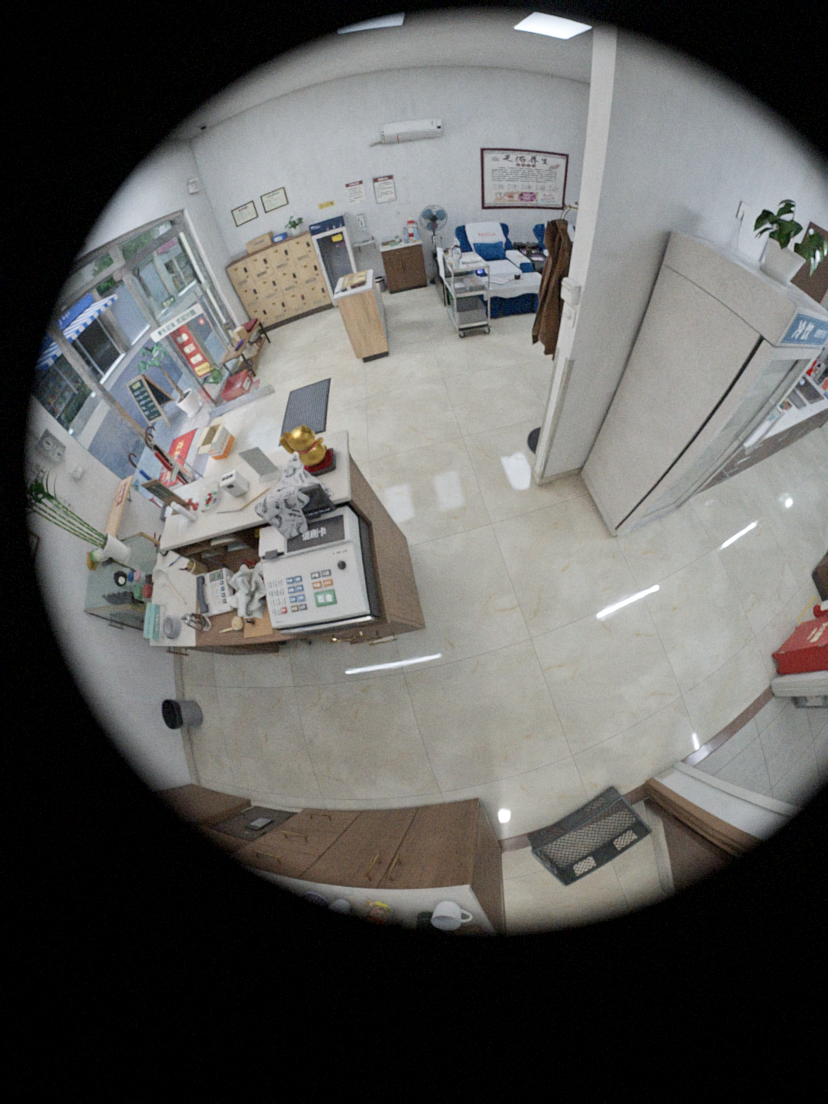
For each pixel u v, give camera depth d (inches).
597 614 64.36
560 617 64.53
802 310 17.61
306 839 19.85
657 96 12.59
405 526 78.20
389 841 23.65
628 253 32.86
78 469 28.91
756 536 71.89
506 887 23.79
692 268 28.93
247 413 106.57
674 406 42.49
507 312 136.62
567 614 64.85
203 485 37.55
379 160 100.10
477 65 60.18
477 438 94.50
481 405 102.69
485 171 120.84
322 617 32.04
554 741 47.99
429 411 101.57
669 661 55.82
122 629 32.11
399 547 60.75
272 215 101.85
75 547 24.89
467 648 61.05
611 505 71.42
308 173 91.31
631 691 52.99
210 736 38.78
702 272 27.70
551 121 95.79
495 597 67.77
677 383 40.30
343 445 41.27
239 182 75.73
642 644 59.15
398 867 16.77
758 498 79.54
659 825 27.11
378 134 86.56
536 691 55.05
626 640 60.16
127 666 29.14
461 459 90.09
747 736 39.08
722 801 20.16
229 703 46.37
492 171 121.54
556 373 54.76
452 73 63.39
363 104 68.36
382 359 120.46
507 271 135.15
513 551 74.17
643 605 64.60
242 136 54.52
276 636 34.06
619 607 64.89
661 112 14.46
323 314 153.75
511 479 85.97
